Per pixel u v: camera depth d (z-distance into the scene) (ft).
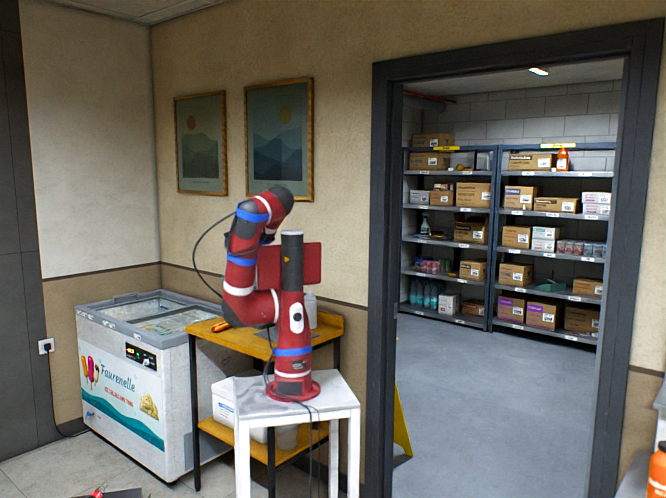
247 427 5.713
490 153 17.221
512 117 17.585
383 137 7.420
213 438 9.263
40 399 10.106
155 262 11.711
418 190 19.098
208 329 8.226
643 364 5.623
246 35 9.079
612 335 5.755
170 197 11.236
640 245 5.474
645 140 5.331
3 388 9.576
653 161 5.340
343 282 8.290
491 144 18.173
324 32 7.942
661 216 5.352
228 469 9.480
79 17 9.889
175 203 11.138
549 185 17.059
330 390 6.352
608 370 5.825
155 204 11.553
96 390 10.034
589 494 6.125
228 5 9.291
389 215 7.676
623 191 5.517
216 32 9.594
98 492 8.366
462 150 18.773
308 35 8.157
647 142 5.322
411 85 16.759
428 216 19.556
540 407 12.008
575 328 16.204
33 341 9.890
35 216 9.676
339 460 8.823
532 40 5.938
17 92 9.225
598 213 15.002
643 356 5.613
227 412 8.496
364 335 8.136
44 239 9.841
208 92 9.839
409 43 7.014
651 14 5.203
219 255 10.339
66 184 10.040
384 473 8.331
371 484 8.361
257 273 5.986
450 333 17.348
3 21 8.943
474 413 11.697
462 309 18.919
